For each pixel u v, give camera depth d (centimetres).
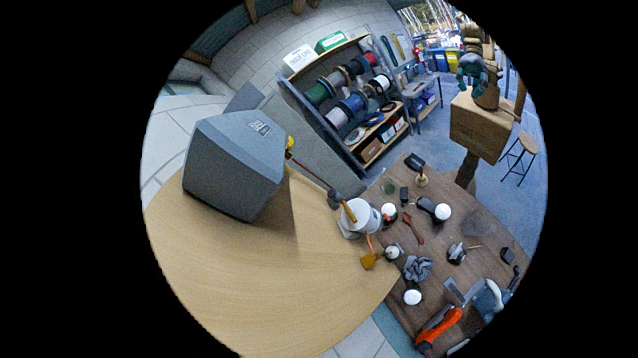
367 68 103.7
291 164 52.4
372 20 69.3
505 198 53.2
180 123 11.1
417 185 61.8
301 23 54.5
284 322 5.3
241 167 8.4
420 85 123.6
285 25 49.4
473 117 29.9
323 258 19.1
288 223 19.4
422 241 44.8
